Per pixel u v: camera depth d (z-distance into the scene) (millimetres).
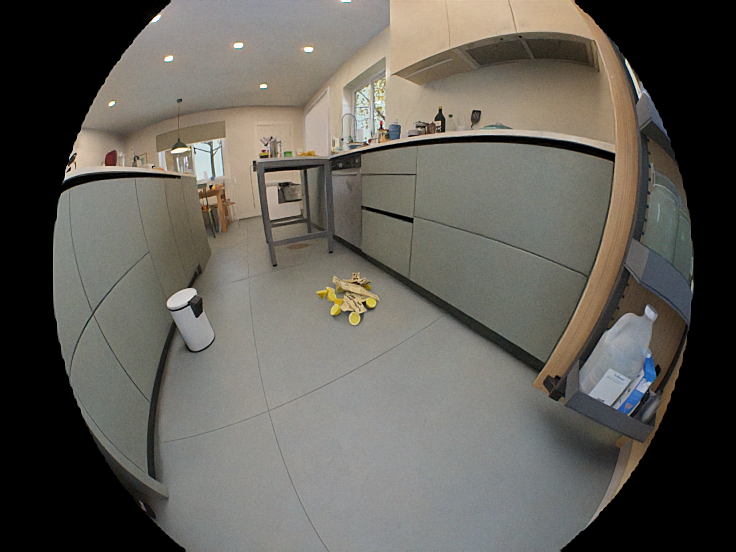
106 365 191
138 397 298
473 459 425
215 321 959
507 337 747
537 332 623
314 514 299
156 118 1806
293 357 804
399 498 352
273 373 717
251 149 3574
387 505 335
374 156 1248
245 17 797
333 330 976
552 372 461
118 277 356
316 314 1087
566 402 303
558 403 507
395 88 1606
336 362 797
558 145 440
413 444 496
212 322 948
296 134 4027
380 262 1602
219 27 758
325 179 1640
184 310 658
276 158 1337
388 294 1286
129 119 1151
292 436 502
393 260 1351
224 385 621
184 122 2413
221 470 337
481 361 776
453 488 358
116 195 334
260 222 3450
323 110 1505
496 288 761
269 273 1533
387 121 1845
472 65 904
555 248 521
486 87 948
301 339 907
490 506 279
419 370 761
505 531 188
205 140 2855
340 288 1264
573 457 292
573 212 439
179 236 1064
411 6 763
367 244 1596
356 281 1213
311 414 581
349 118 2621
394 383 709
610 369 212
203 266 1569
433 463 436
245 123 3259
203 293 1212
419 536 246
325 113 1483
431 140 871
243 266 1653
